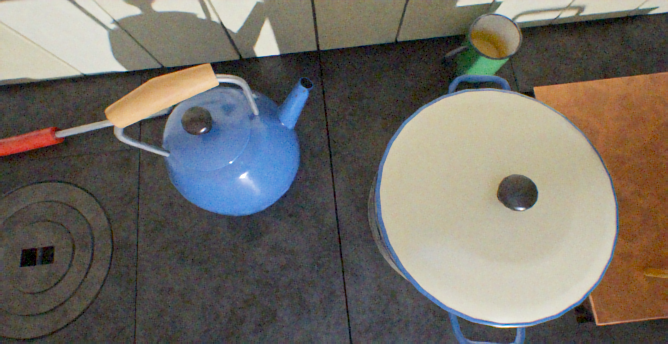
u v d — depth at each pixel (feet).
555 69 1.638
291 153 1.387
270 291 1.430
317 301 1.417
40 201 1.554
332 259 1.455
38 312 1.436
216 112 1.174
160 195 1.536
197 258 1.468
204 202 1.296
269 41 1.553
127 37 1.412
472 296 0.911
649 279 1.320
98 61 1.557
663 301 1.300
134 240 1.492
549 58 1.652
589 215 0.940
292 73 1.663
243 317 1.409
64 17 1.259
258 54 1.649
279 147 1.310
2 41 1.348
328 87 1.642
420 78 1.642
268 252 1.468
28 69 1.555
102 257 1.481
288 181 1.451
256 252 1.469
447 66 1.552
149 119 1.624
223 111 1.178
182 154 1.159
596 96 1.500
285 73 1.664
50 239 1.508
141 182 1.552
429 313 1.397
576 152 0.991
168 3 1.244
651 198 1.392
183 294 1.435
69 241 1.504
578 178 0.960
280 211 1.508
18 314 1.436
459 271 0.915
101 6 1.224
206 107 1.181
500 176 0.948
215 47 1.547
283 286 1.434
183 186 1.261
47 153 1.595
